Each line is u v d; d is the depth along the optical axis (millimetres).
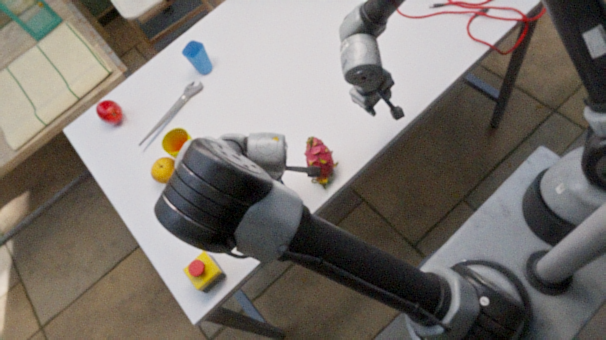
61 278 2046
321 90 1237
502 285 736
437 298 593
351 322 1673
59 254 2109
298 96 1245
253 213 470
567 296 827
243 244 485
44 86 1525
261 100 1269
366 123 1155
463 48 1195
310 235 516
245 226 472
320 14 1373
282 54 1332
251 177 457
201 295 1039
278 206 488
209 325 1789
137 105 1370
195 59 1281
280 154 828
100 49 1558
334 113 1192
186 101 1322
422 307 586
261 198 482
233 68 1351
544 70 1981
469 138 1909
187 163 460
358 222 1848
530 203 886
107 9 2745
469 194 1802
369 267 549
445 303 591
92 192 2235
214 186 452
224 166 445
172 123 1304
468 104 1987
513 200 931
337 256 530
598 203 766
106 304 1933
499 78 2015
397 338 1610
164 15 2632
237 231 471
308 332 1691
